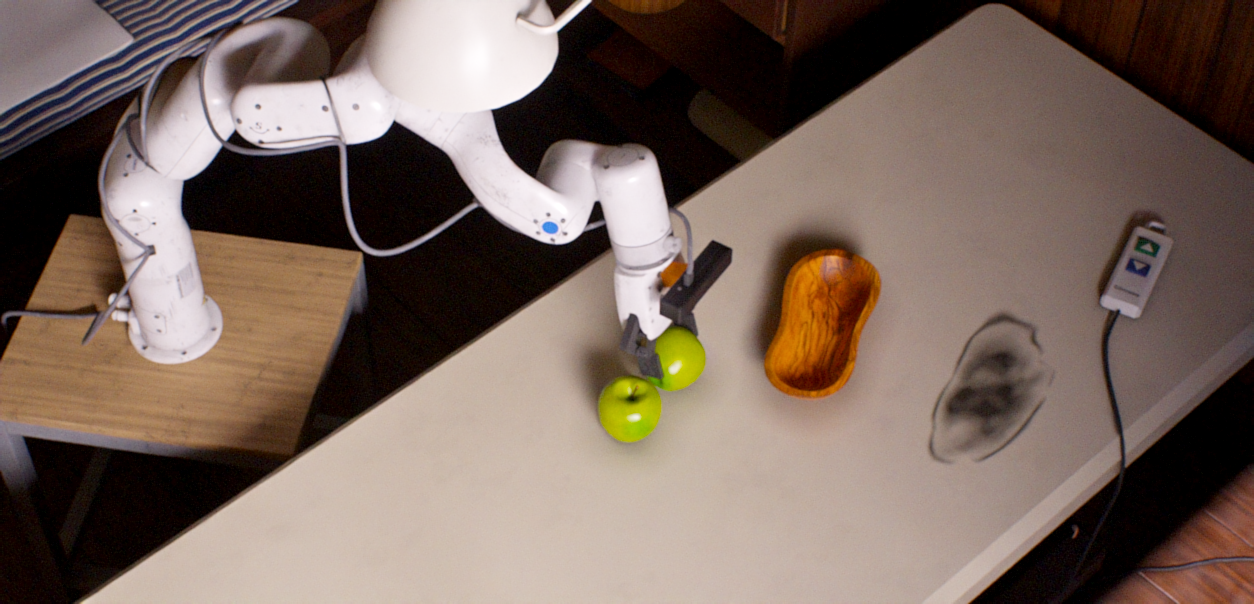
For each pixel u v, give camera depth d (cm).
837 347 249.8
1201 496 313.0
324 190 355.8
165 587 227.5
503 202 223.0
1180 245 264.3
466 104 194.2
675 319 229.2
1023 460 240.5
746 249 263.1
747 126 343.3
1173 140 277.5
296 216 351.5
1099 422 244.5
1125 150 276.1
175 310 255.5
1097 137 277.8
